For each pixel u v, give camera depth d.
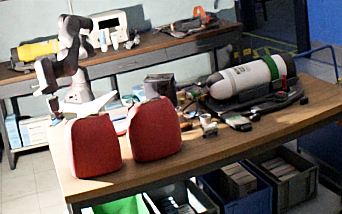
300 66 4.544
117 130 1.813
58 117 2.010
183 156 1.639
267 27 6.728
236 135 1.696
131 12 4.365
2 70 3.873
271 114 1.796
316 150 2.255
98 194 1.547
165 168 1.579
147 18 4.395
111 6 4.330
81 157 1.623
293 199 1.945
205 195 2.003
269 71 1.976
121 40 4.038
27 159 3.805
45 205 2.948
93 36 3.997
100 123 1.635
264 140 1.626
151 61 3.673
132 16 4.371
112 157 1.631
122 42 4.055
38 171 3.524
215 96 1.975
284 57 2.011
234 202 1.875
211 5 4.479
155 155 1.655
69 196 1.532
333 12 4.129
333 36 4.193
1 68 3.964
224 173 2.191
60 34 2.248
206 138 1.745
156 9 4.398
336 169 2.059
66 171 1.733
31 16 4.233
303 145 2.397
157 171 1.572
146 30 4.350
